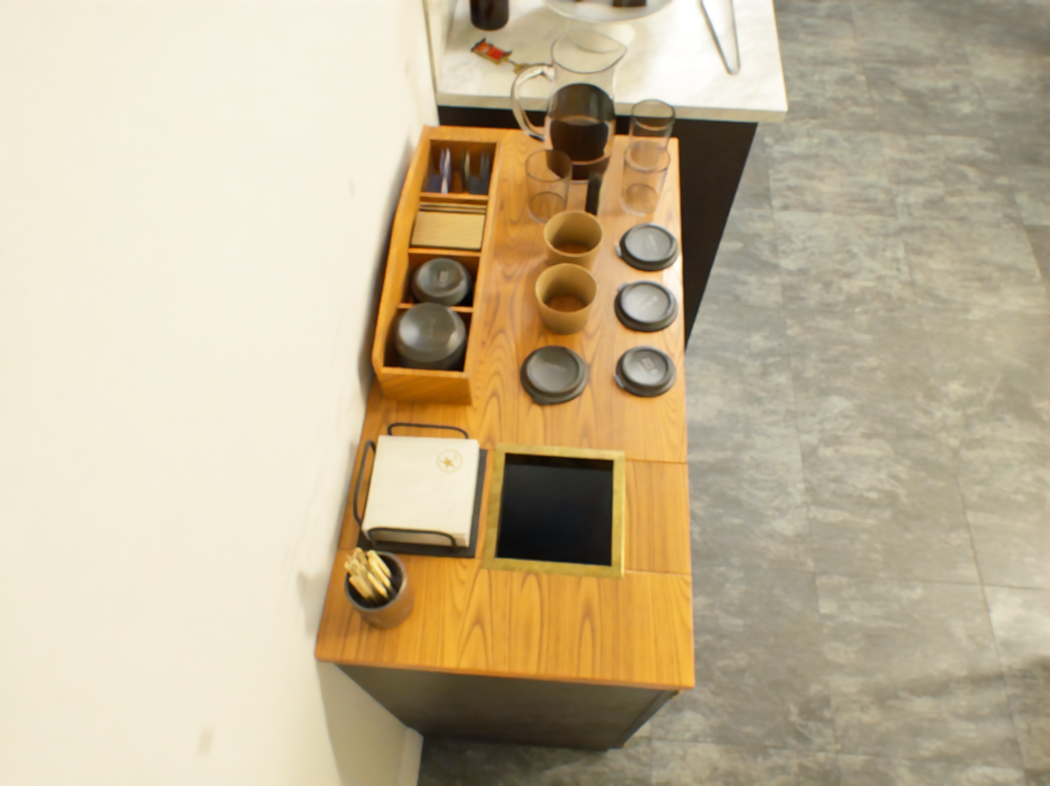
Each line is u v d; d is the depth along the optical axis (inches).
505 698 43.29
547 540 60.69
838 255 93.67
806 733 66.03
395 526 35.57
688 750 65.30
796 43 114.97
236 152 23.29
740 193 98.96
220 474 23.66
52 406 15.60
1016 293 90.78
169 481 20.55
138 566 19.27
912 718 66.68
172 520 20.85
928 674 68.57
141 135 18.15
